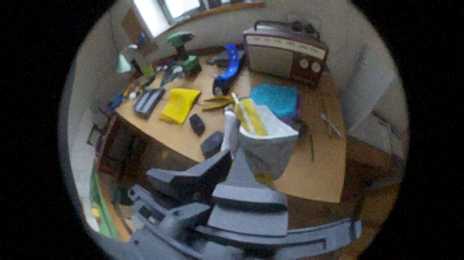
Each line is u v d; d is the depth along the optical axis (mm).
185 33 244
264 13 310
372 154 259
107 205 430
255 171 111
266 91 307
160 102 434
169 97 430
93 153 761
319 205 735
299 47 209
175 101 386
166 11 444
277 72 327
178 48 338
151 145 1493
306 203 790
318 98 281
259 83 351
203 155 277
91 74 413
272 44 245
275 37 220
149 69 534
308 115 265
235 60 379
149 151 1448
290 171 218
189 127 327
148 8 294
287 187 204
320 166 203
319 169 201
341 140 211
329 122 230
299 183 201
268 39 236
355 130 338
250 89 345
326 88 291
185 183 57
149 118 405
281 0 207
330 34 237
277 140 106
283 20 309
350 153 321
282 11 264
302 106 281
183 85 444
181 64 409
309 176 201
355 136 327
